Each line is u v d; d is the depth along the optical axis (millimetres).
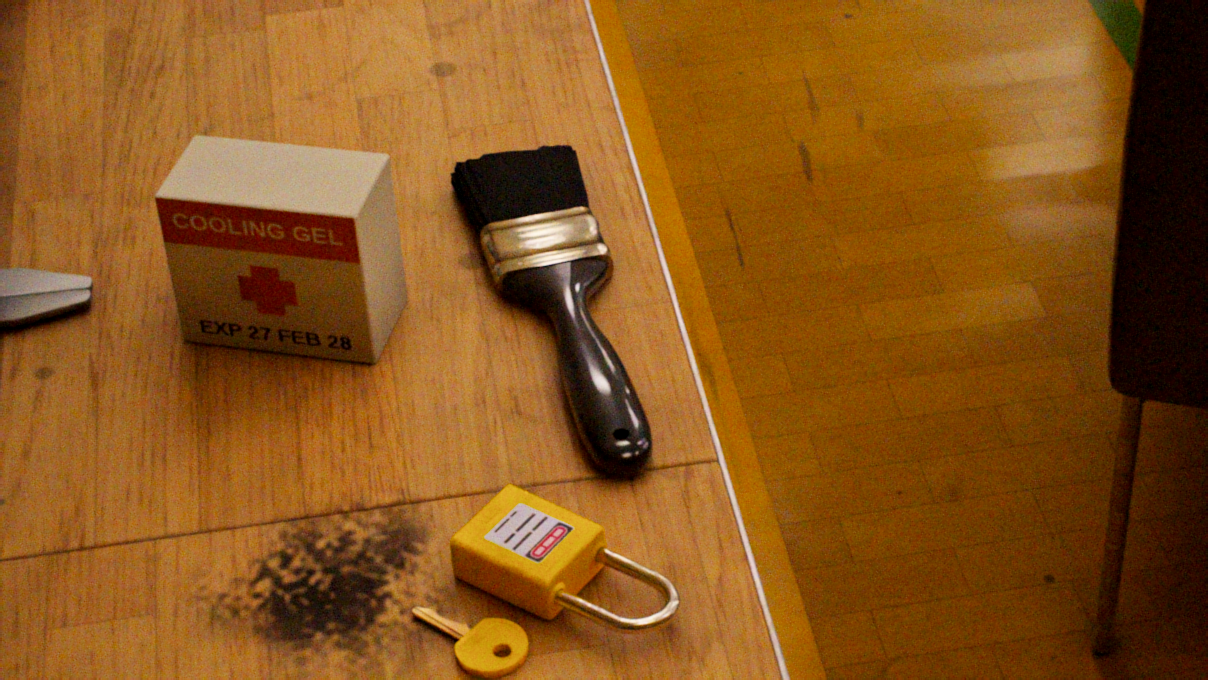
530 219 1014
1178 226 1670
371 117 1109
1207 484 2137
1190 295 1703
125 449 931
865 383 2272
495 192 1032
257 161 950
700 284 2405
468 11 1179
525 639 834
